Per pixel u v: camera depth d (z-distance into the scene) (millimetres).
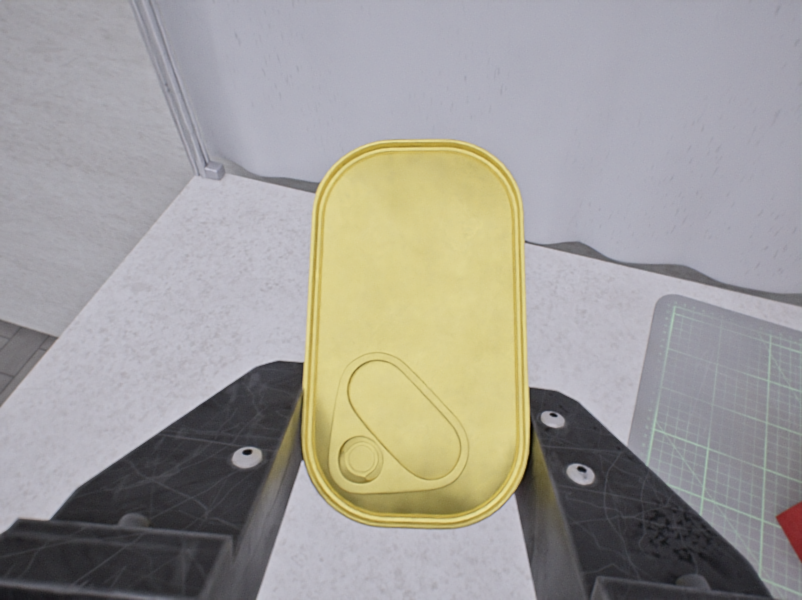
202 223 727
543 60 531
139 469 113
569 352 607
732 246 627
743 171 566
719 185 586
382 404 148
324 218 159
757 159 551
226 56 646
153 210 1012
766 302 647
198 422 129
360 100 634
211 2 599
